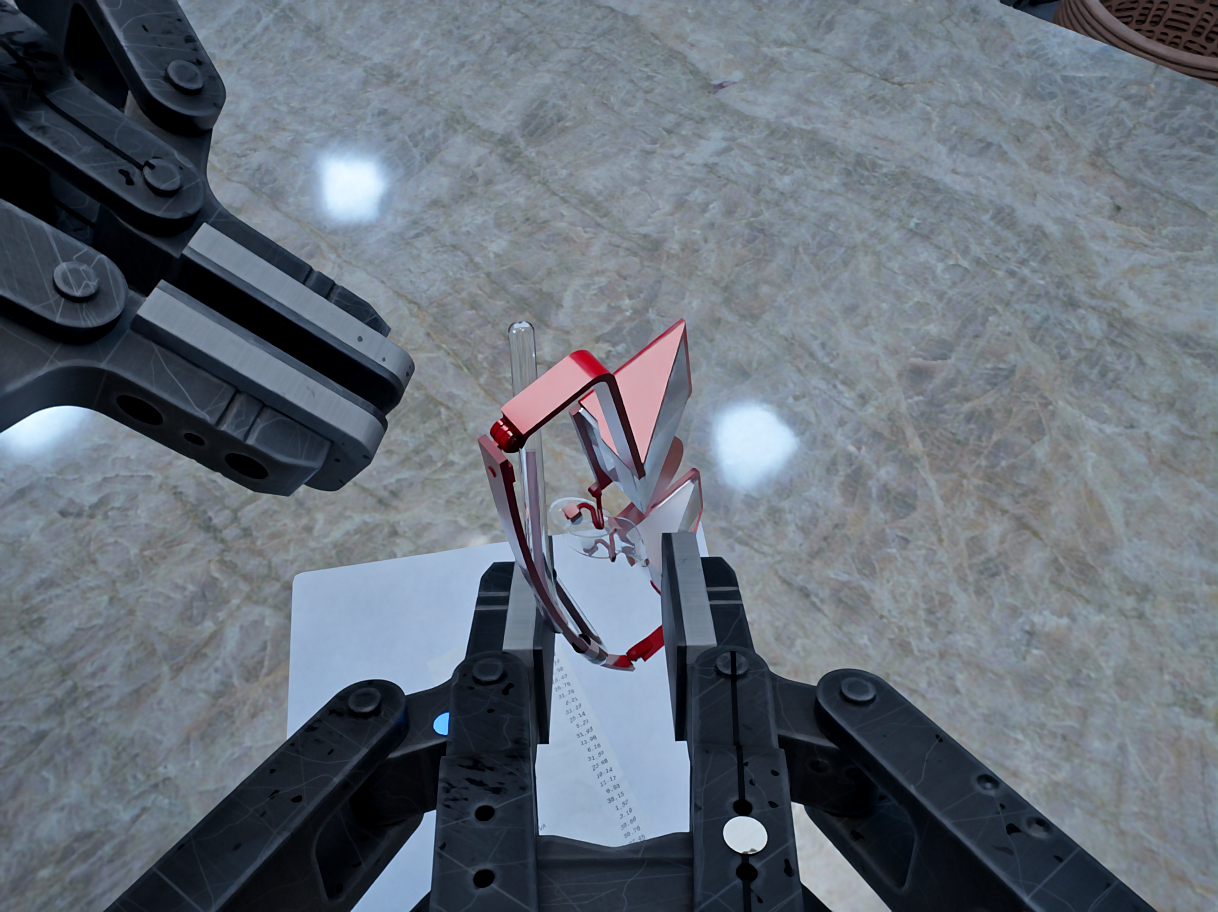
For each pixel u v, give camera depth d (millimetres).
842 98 612
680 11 671
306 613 435
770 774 110
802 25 656
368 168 597
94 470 483
